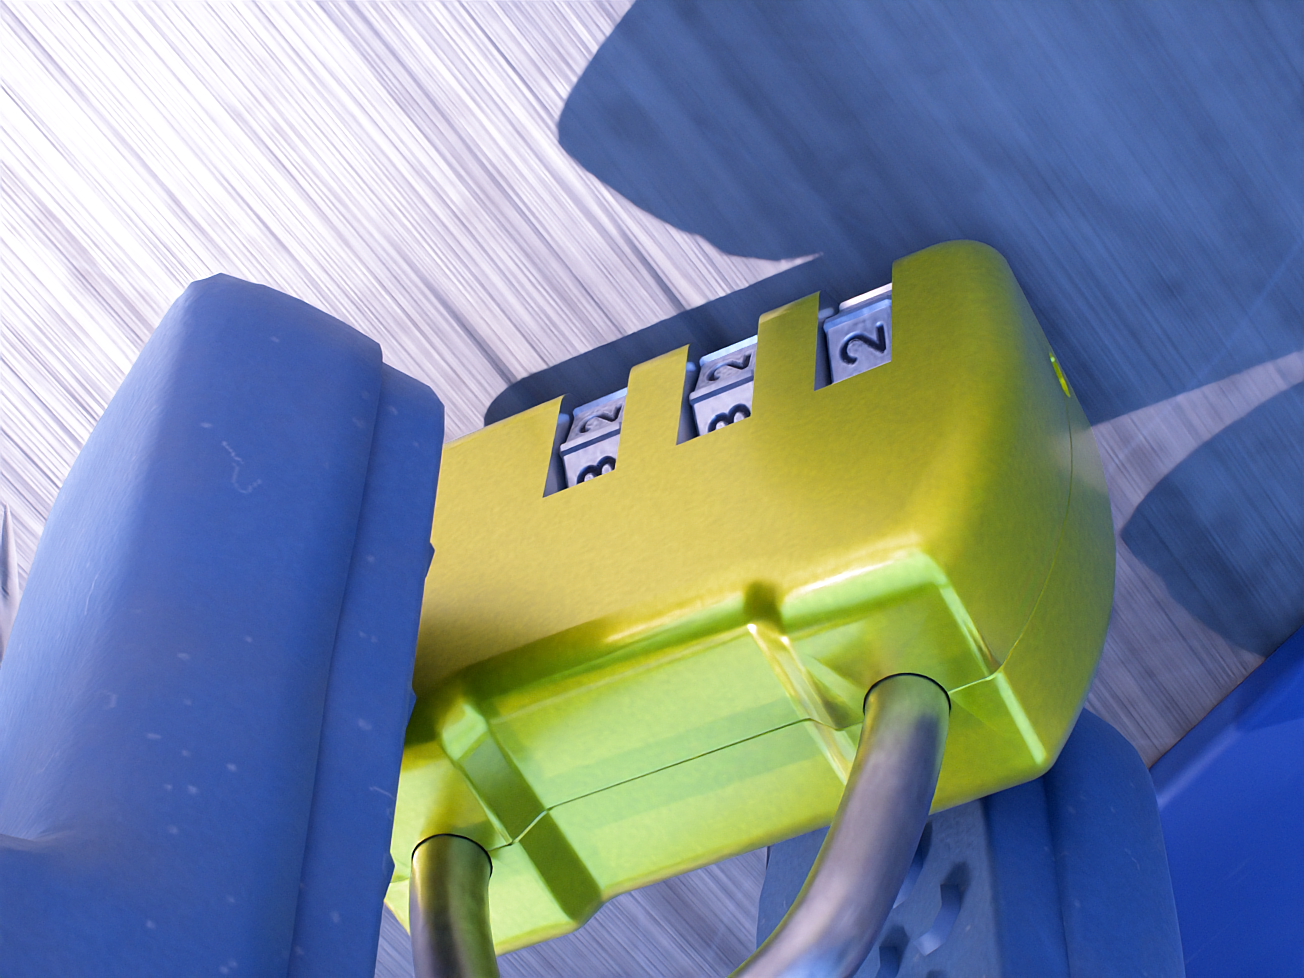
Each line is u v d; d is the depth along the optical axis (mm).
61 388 129
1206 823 134
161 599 91
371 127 119
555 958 148
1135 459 126
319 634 93
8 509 133
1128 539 129
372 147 120
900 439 106
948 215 119
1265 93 115
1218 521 128
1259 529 128
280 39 117
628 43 116
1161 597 130
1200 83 115
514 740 108
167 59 118
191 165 121
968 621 101
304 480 98
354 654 94
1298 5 112
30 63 119
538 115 118
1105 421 125
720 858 111
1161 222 119
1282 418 124
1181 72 115
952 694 103
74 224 123
